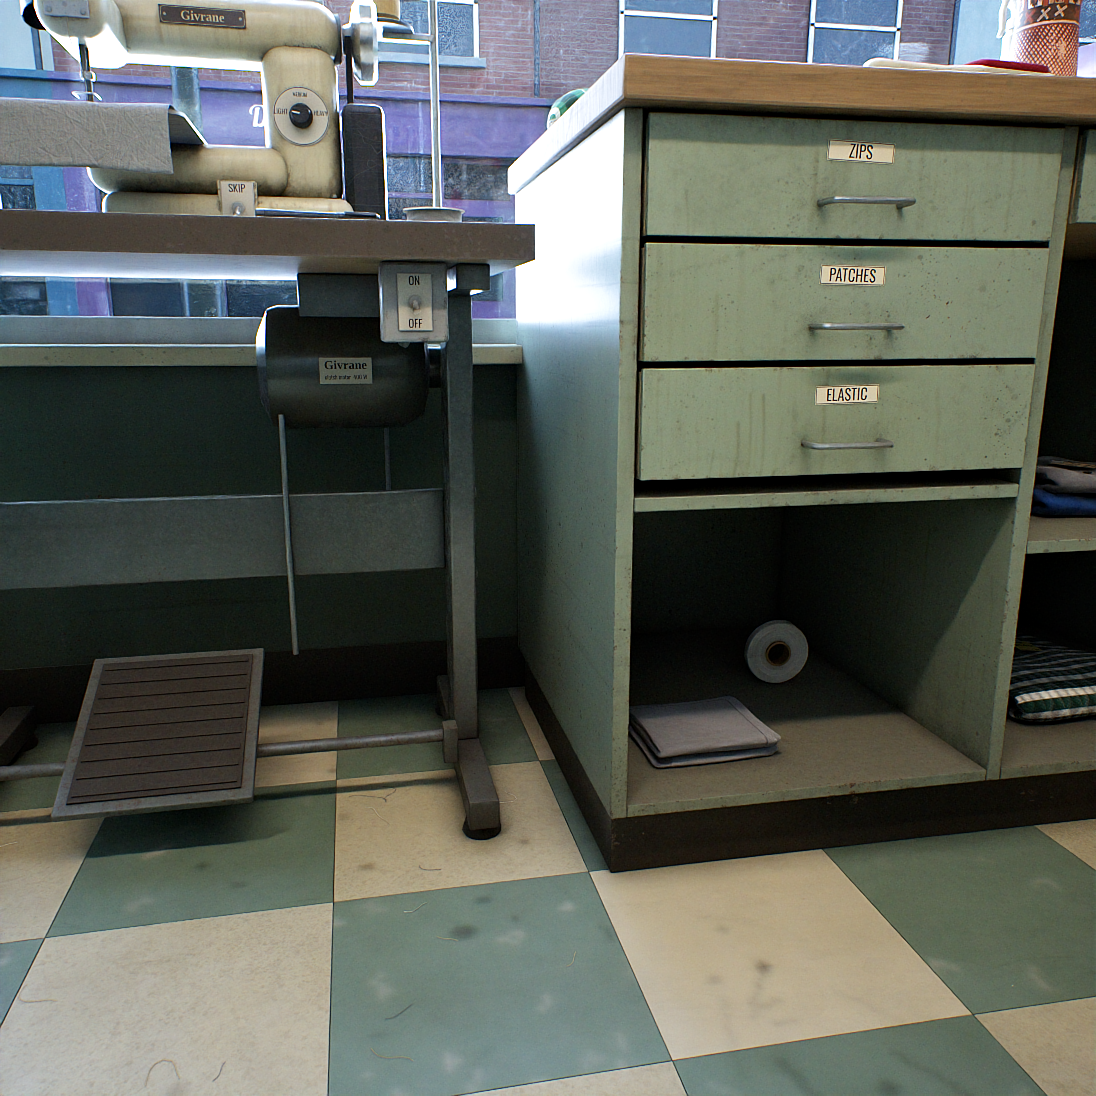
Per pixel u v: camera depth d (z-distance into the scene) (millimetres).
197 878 1128
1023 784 1232
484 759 1308
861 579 1447
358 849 1189
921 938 1020
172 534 1294
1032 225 1020
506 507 1648
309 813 1277
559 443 1264
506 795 1325
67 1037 880
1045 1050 865
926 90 941
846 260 986
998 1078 833
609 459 1021
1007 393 1059
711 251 955
